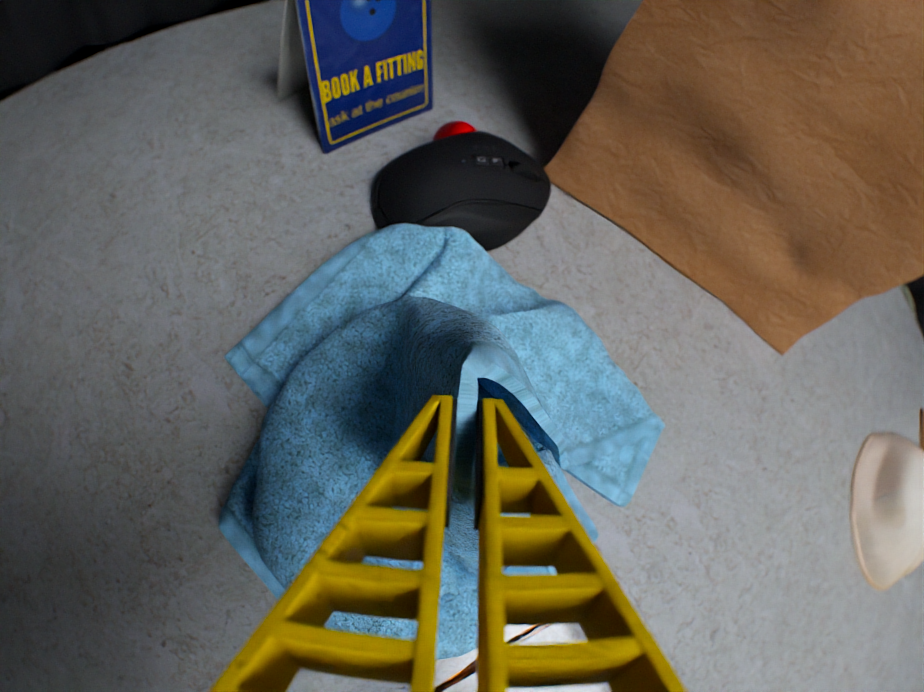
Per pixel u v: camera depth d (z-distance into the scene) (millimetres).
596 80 408
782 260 267
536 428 185
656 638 220
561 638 212
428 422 90
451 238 250
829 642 235
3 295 203
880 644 241
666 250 319
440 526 65
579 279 302
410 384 157
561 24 446
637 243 328
